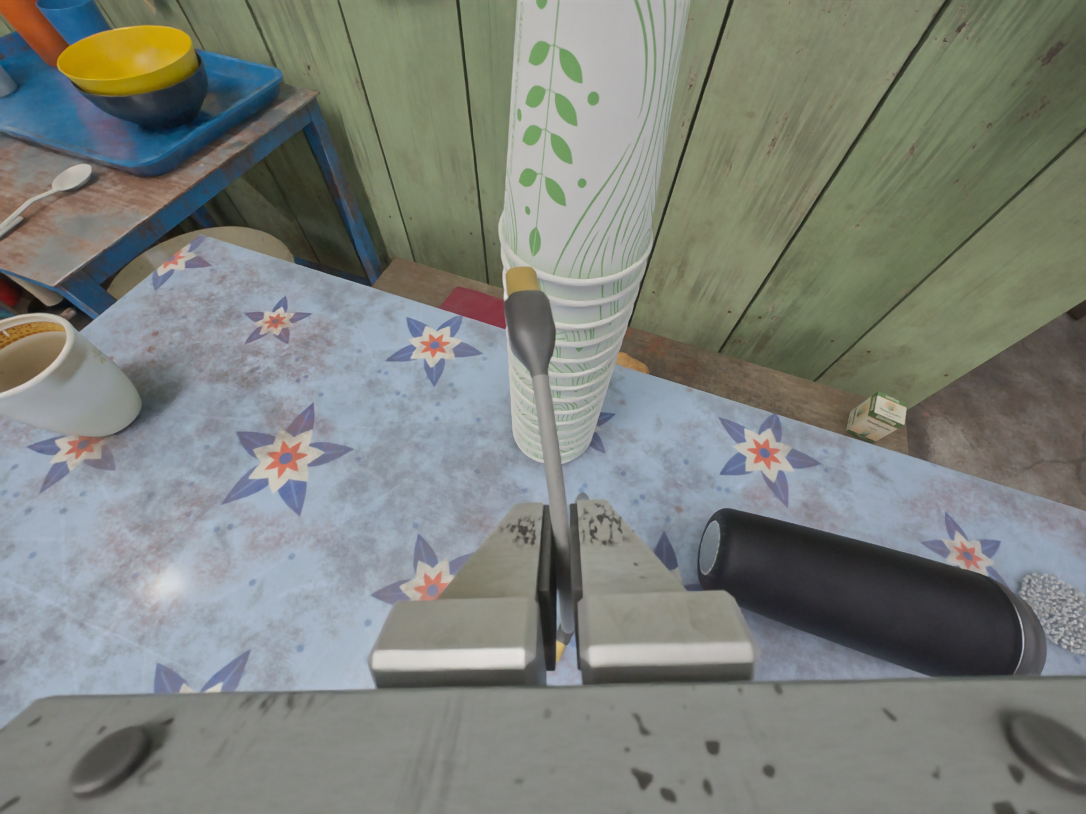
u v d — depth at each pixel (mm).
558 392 284
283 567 337
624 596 64
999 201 551
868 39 474
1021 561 363
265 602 324
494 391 429
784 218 664
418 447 395
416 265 958
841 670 317
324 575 336
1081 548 371
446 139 755
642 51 129
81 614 315
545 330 92
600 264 189
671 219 731
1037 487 1209
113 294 906
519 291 98
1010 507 388
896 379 841
